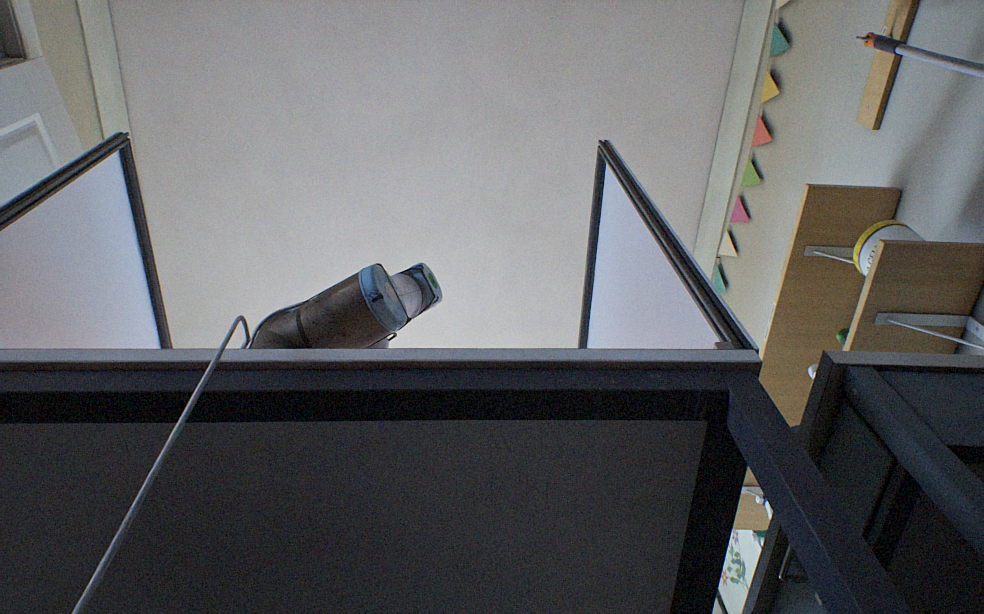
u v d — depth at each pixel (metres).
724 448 0.760
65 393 0.700
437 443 0.793
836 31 1.776
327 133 2.330
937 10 1.418
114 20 2.155
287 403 0.715
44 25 1.910
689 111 2.338
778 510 0.619
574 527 0.857
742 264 2.292
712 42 2.242
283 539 0.849
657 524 0.859
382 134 2.337
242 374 0.731
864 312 1.286
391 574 0.882
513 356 0.752
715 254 2.499
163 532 0.838
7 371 0.727
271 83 2.253
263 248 2.506
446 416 0.729
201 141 2.329
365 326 0.887
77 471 0.793
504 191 2.439
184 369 0.738
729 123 2.344
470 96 2.291
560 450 0.803
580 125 2.345
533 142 2.365
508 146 2.368
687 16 2.204
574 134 2.358
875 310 1.285
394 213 2.462
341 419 0.726
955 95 1.357
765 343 1.660
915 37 1.477
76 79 2.075
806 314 1.626
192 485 0.807
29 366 0.730
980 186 1.287
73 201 1.302
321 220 2.466
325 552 0.861
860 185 1.654
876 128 1.586
